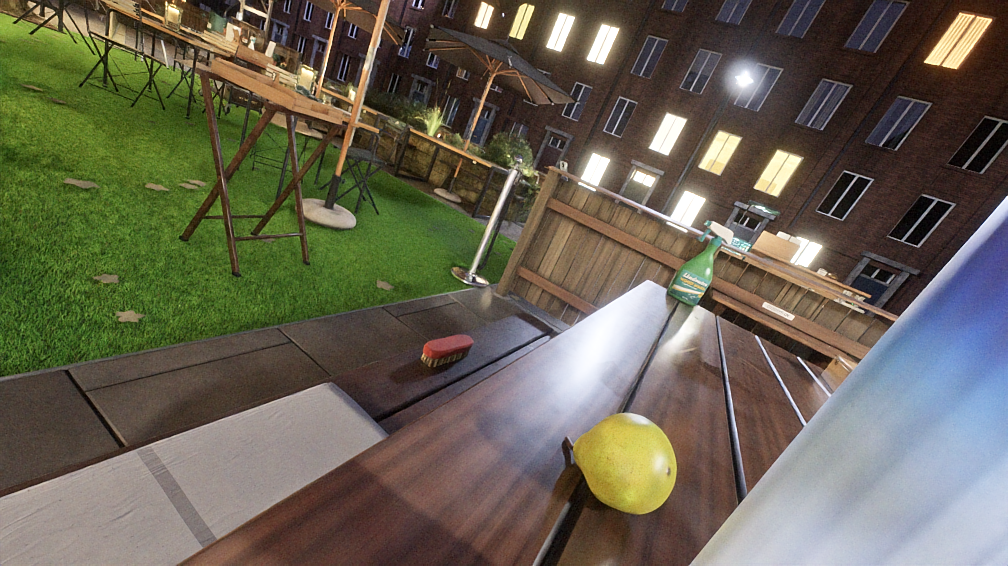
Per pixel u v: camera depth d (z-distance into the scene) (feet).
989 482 0.309
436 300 8.234
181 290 5.216
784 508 0.418
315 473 1.853
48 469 2.855
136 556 1.337
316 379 4.711
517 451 1.038
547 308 9.787
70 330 4.011
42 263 4.695
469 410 1.114
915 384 0.354
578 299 9.262
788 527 0.408
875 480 0.358
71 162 7.325
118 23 20.612
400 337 6.348
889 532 0.345
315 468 1.876
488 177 17.906
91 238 5.473
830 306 7.178
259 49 33.639
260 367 4.517
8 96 9.083
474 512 0.813
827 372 3.675
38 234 5.139
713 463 1.396
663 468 0.891
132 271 5.151
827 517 0.381
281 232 8.210
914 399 0.351
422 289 8.445
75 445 3.055
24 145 7.235
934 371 0.345
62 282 4.560
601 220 8.934
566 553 0.813
